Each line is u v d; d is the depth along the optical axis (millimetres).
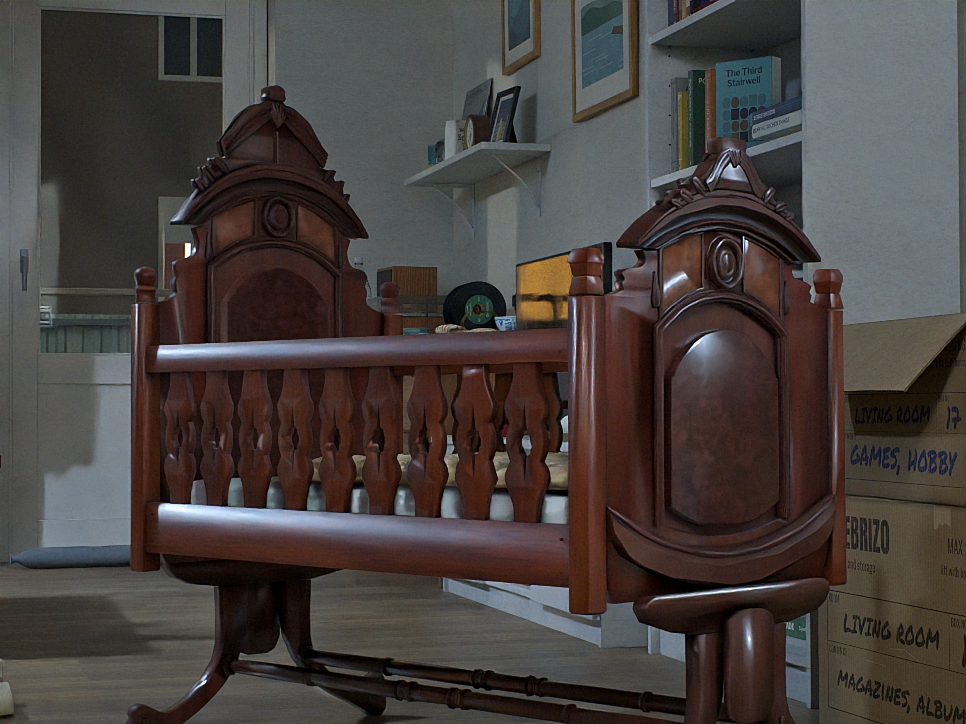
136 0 6856
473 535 2415
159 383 2928
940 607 2794
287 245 3121
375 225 6843
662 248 2387
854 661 3050
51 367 6743
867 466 3034
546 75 5860
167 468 2870
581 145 5536
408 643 4297
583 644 4268
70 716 3289
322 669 3194
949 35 3449
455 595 5399
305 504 2657
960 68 3475
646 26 4135
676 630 2348
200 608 5069
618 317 2328
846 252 3383
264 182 3093
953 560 2761
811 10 3377
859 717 3032
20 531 6699
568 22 5655
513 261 6192
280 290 3108
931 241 3429
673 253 2405
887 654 2946
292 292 3126
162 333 2949
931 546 2821
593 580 2276
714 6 3786
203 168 3011
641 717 2451
